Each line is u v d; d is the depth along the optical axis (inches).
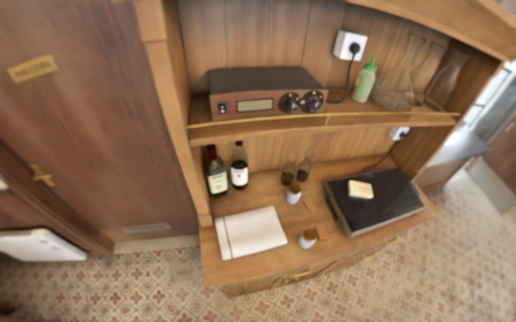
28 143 25.56
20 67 16.91
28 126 23.43
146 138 32.96
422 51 23.17
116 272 54.78
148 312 48.16
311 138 33.92
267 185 35.61
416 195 32.49
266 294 54.57
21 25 13.73
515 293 44.17
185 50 18.99
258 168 36.99
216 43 19.21
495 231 64.57
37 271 48.99
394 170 36.64
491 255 56.85
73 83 21.83
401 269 58.03
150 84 21.68
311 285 56.36
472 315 42.92
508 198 66.47
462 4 8.70
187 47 18.80
